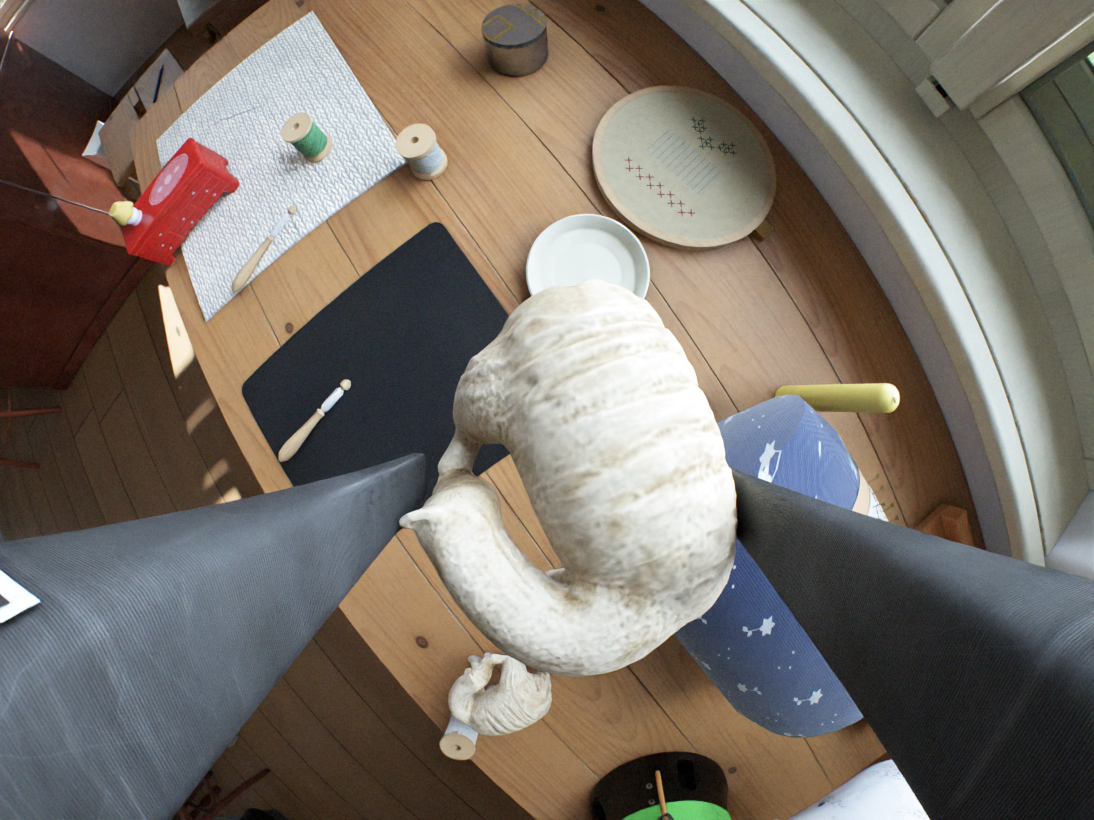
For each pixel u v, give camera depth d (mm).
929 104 231
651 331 84
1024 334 251
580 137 369
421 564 386
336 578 60
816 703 207
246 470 1169
